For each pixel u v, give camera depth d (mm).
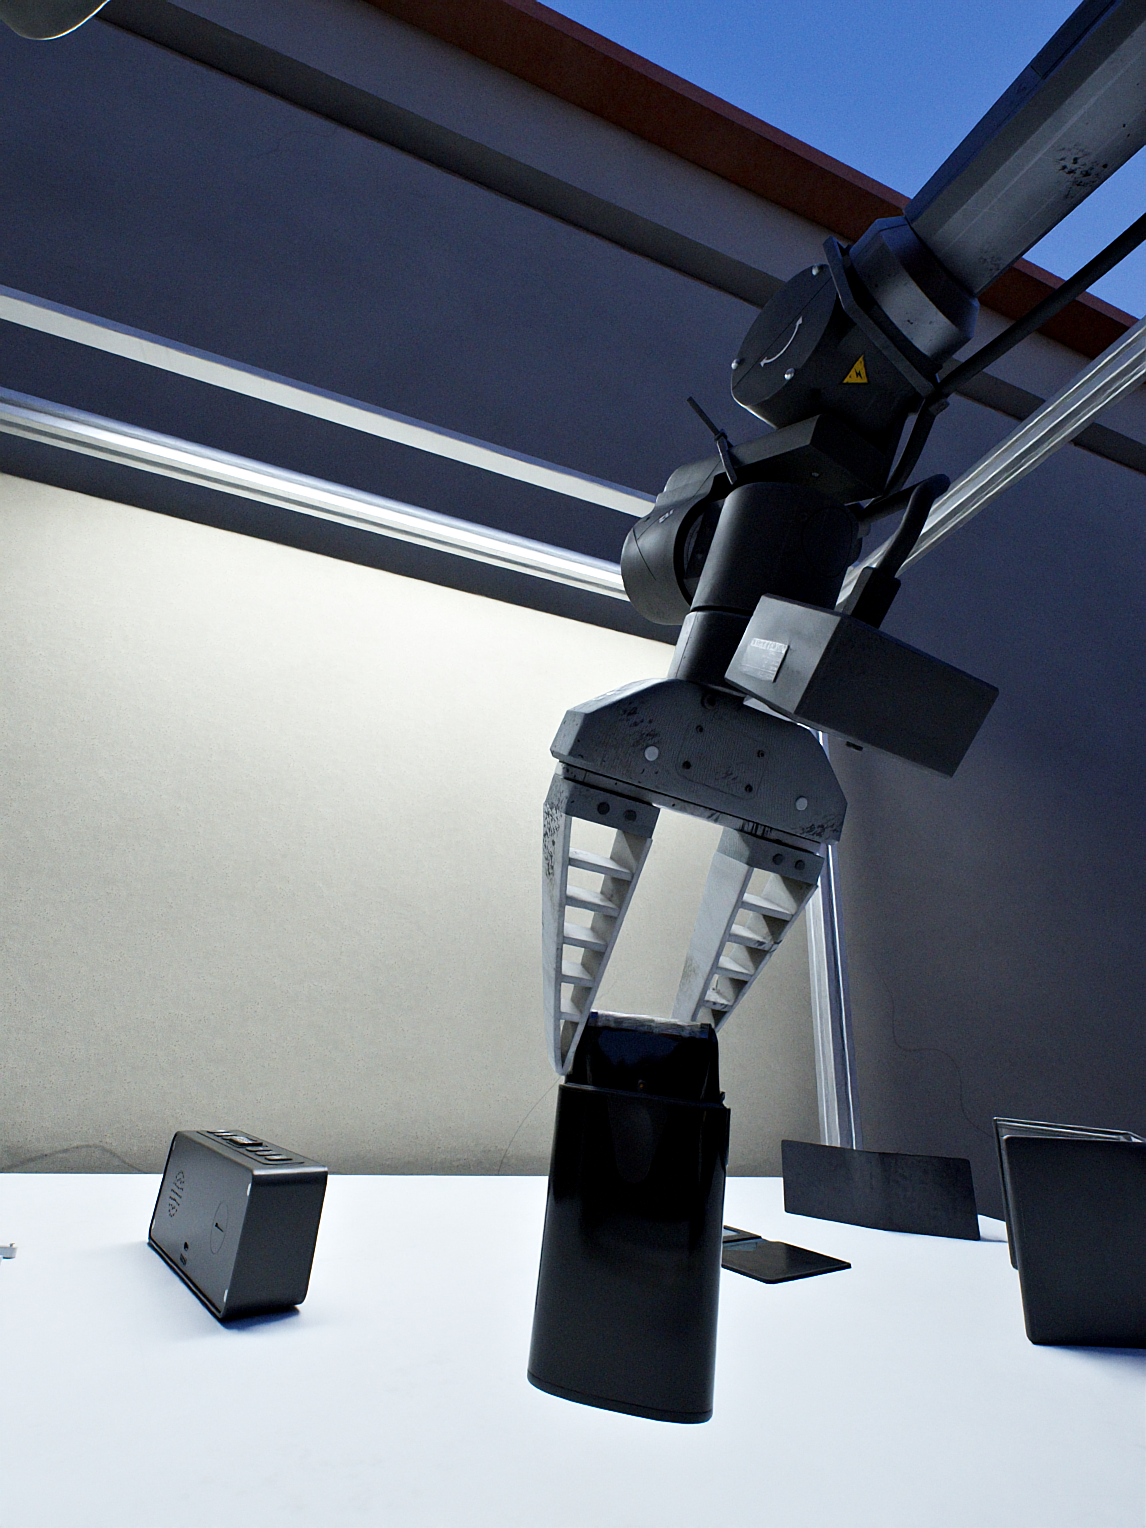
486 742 1053
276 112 1386
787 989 1080
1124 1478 270
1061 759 1513
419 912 930
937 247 241
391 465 1176
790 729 279
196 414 1082
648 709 254
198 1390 291
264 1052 813
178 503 1019
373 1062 848
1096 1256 417
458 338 1337
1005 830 1374
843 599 1137
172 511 1012
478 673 1091
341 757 969
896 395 273
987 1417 311
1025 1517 242
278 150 1350
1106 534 1932
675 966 1029
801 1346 375
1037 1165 432
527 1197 699
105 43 1294
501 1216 616
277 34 1473
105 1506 219
